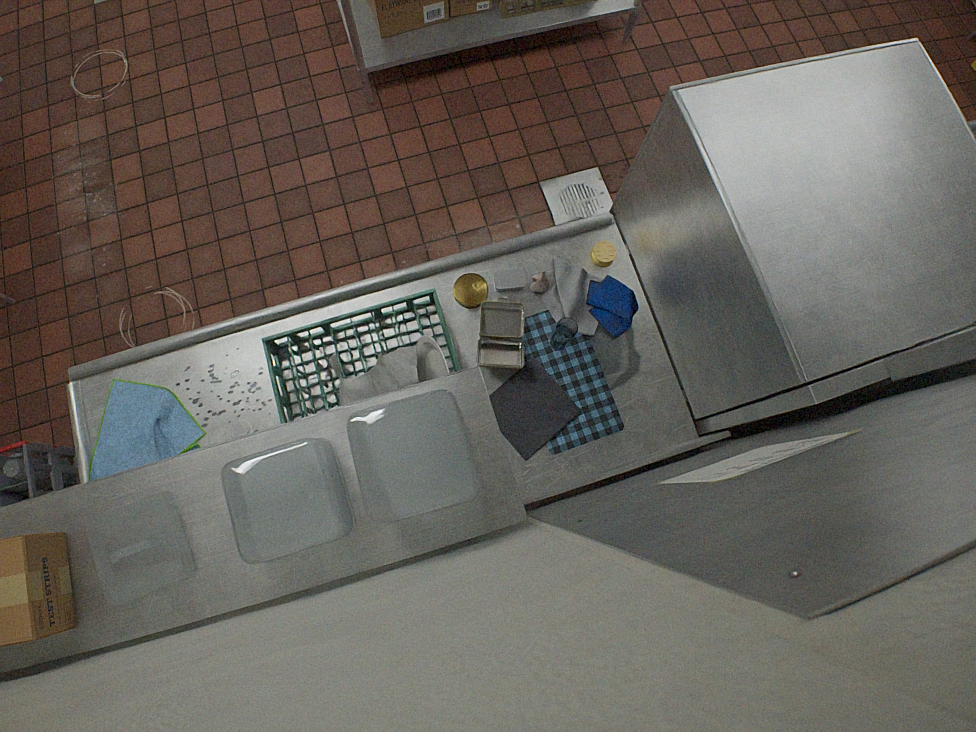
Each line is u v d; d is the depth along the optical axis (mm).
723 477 736
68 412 2443
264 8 2949
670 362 1655
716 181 1171
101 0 2956
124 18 2927
